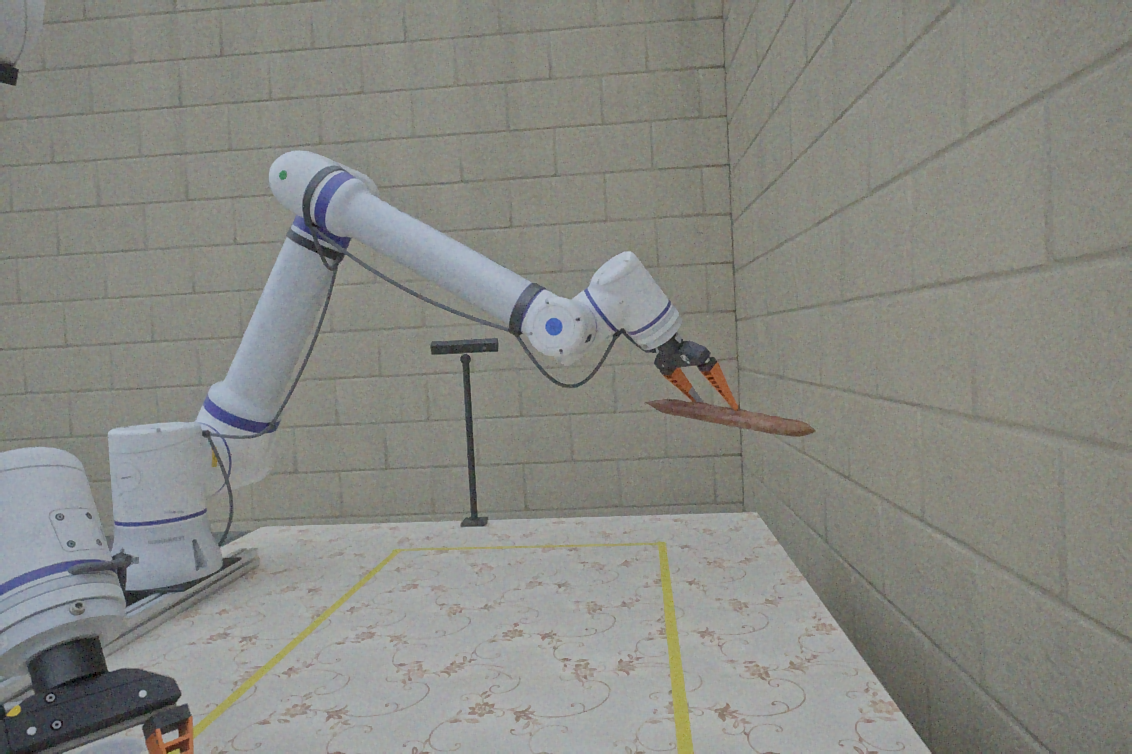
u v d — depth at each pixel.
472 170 3.149
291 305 1.517
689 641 1.104
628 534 1.732
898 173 1.317
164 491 1.371
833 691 0.928
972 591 1.114
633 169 3.106
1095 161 0.788
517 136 3.132
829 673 0.977
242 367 1.537
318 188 1.334
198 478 1.429
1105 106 0.769
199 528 1.423
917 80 1.220
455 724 0.894
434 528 1.888
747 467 3.004
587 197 3.122
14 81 0.749
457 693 0.975
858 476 1.617
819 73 1.759
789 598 1.261
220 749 0.864
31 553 0.597
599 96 3.103
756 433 2.772
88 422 3.300
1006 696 1.029
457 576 1.478
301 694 0.995
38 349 3.305
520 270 3.152
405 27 3.148
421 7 3.137
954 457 1.152
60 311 3.290
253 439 1.563
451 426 3.196
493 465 3.194
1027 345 0.935
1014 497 0.983
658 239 3.111
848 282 1.621
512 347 3.166
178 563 1.370
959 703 1.177
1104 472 0.799
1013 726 1.015
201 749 0.867
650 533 1.731
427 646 1.135
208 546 1.432
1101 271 0.787
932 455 1.232
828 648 1.054
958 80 1.080
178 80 3.219
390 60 3.154
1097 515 0.814
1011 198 0.955
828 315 1.782
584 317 1.248
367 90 3.165
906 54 1.266
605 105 3.103
